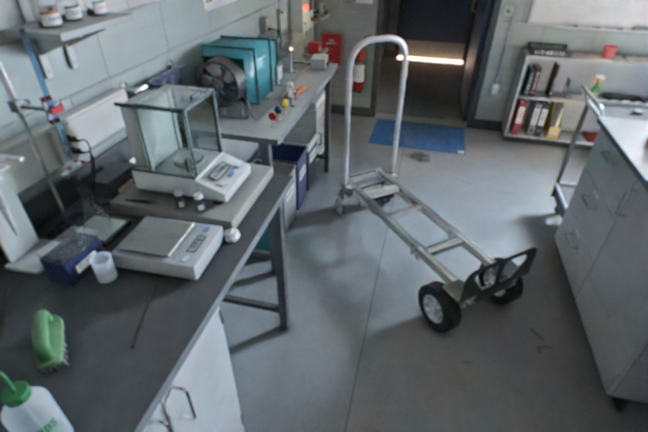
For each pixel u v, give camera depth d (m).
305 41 3.849
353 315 2.201
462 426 1.724
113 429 0.803
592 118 3.907
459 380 1.897
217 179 1.361
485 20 3.808
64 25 1.167
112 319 1.022
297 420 1.734
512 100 3.825
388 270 2.489
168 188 1.377
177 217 1.337
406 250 2.643
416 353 2.013
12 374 0.896
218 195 1.343
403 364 1.961
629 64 3.385
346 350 2.021
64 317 1.025
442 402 1.809
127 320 1.020
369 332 2.111
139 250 1.132
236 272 1.188
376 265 2.523
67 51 1.334
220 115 2.134
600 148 2.147
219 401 1.292
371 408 1.782
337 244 2.682
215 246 1.217
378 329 2.128
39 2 1.087
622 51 3.566
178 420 1.042
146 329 0.999
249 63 1.957
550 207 3.069
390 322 2.166
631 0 3.341
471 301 1.956
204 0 2.086
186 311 1.047
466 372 1.931
